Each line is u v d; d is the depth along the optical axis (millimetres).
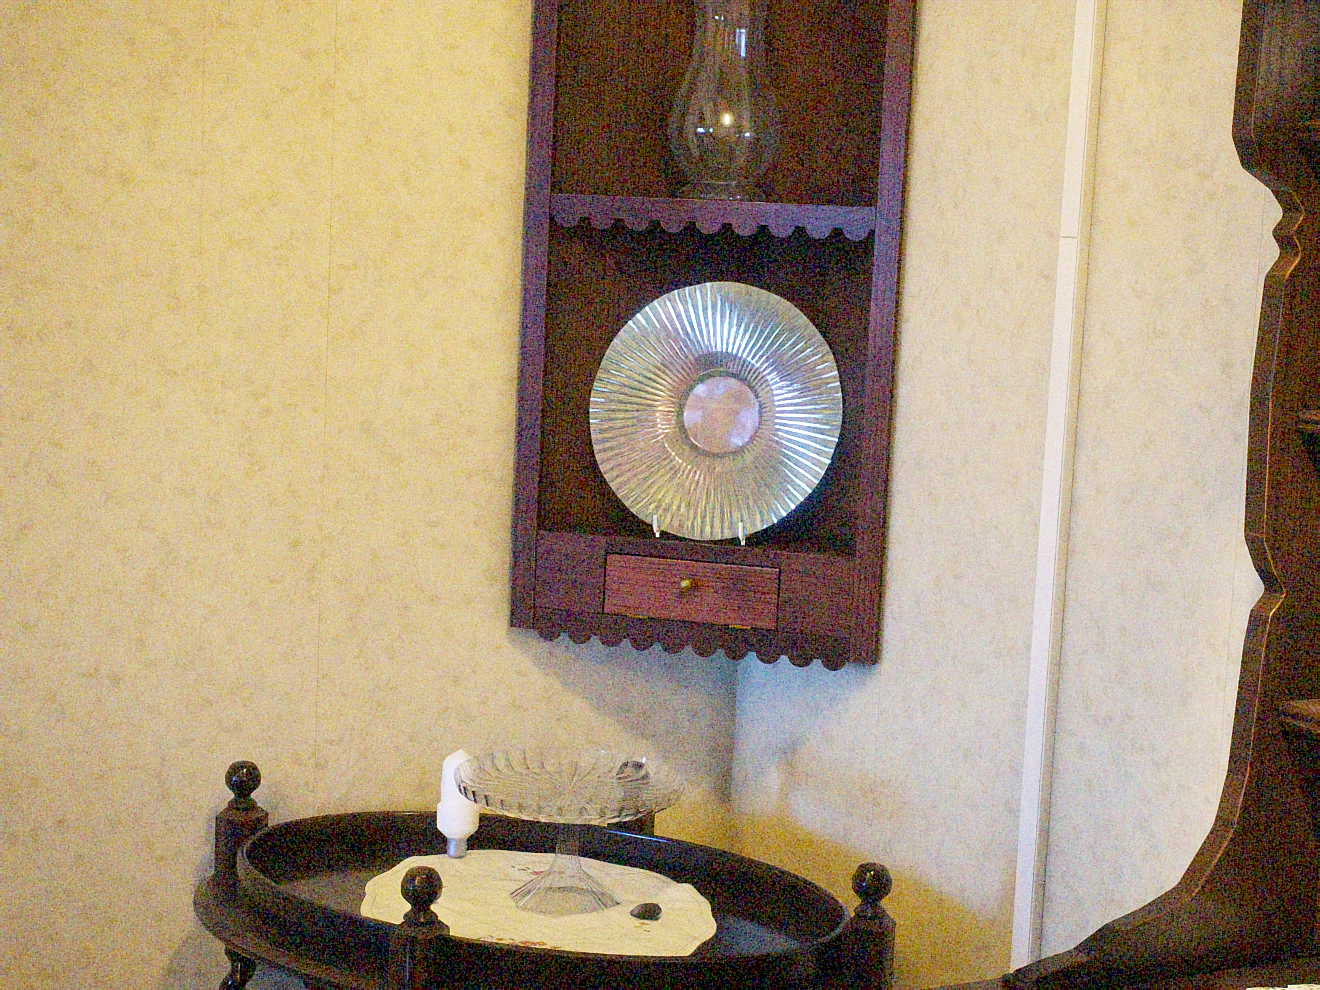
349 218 2347
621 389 2495
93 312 2242
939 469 2248
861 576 2337
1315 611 1589
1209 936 1580
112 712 2304
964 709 2215
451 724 2474
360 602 2408
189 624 2328
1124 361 1987
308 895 2186
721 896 2248
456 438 2433
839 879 2430
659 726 2592
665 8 2460
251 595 2353
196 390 2298
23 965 2297
